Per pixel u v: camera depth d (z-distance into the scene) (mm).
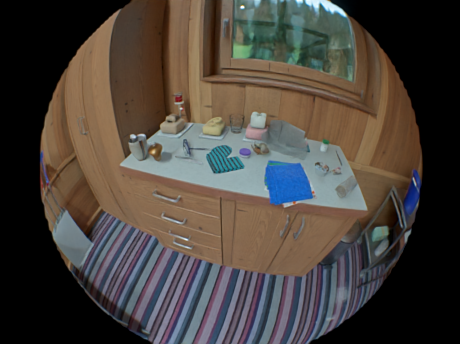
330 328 478
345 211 514
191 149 803
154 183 719
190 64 870
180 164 705
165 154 765
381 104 658
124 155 767
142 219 1131
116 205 1152
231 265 1036
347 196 560
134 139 696
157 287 944
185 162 717
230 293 972
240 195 586
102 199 1226
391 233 881
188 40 780
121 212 1195
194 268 1129
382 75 536
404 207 618
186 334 632
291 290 961
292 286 989
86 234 1143
